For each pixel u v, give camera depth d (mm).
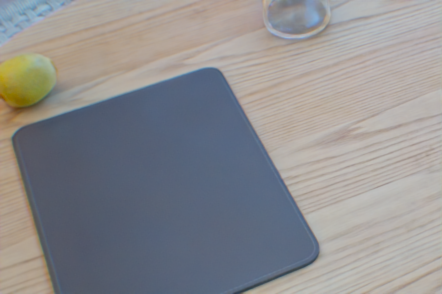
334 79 826
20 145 769
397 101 802
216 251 683
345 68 836
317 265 677
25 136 777
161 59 852
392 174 740
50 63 801
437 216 707
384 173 741
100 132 778
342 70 834
